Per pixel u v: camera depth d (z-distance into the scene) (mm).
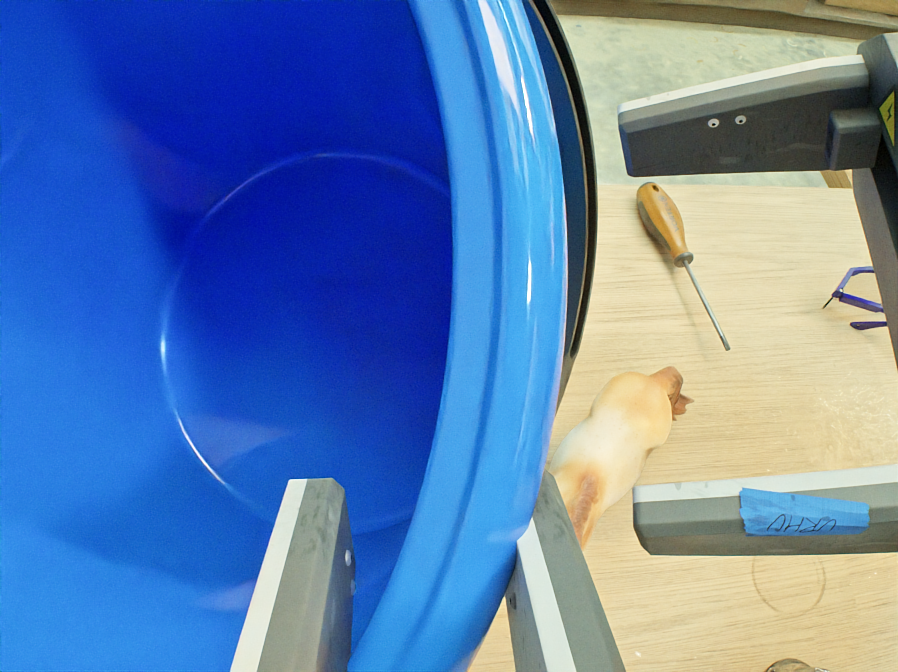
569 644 72
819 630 455
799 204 664
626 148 167
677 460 517
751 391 551
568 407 533
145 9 223
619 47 1902
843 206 669
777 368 564
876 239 155
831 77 140
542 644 72
